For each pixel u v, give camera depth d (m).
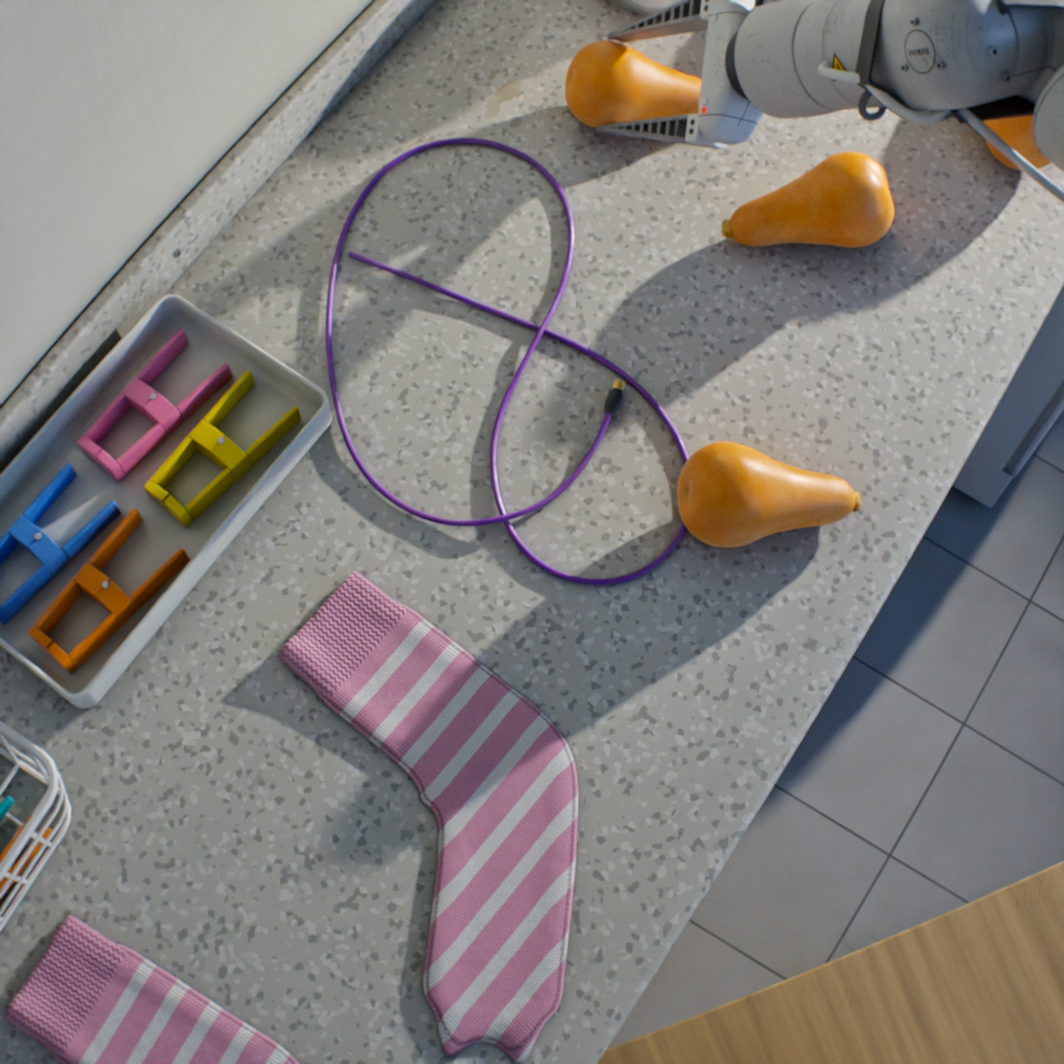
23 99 0.773
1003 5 0.699
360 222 1.036
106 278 0.955
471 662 0.906
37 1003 0.815
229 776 0.879
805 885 1.727
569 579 0.930
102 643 0.904
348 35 1.042
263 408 0.973
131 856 0.858
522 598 0.928
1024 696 1.823
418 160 1.058
